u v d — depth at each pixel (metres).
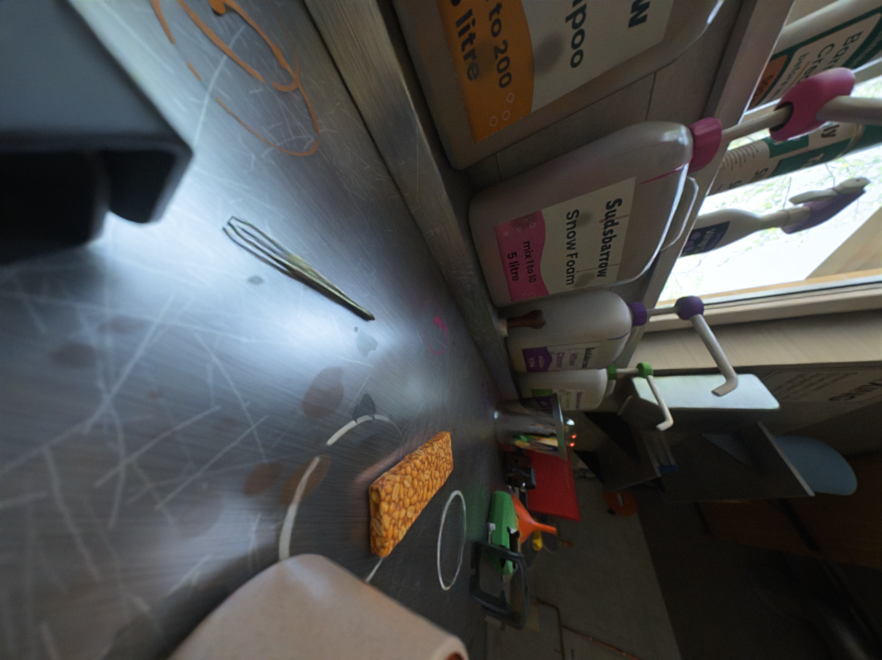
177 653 0.055
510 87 0.172
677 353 0.676
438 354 0.260
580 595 2.391
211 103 0.086
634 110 0.263
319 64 0.143
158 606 0.059
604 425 0.998
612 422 0.991
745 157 0.288
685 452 1.131
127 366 0.060
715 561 2.128
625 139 0.211
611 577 2.371
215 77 0.088
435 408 0.235
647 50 0.148
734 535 1.561
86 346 0.054
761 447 0.712
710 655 1.849
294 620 0.059
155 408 0.064
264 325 0.095
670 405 0.632
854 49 0.204
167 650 0.059
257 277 0.094
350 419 0.131
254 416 0.087
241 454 0.081
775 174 0.289
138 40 0.069
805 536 1.076
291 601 0.064
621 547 2.472
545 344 0.434
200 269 0.077
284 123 0.115
